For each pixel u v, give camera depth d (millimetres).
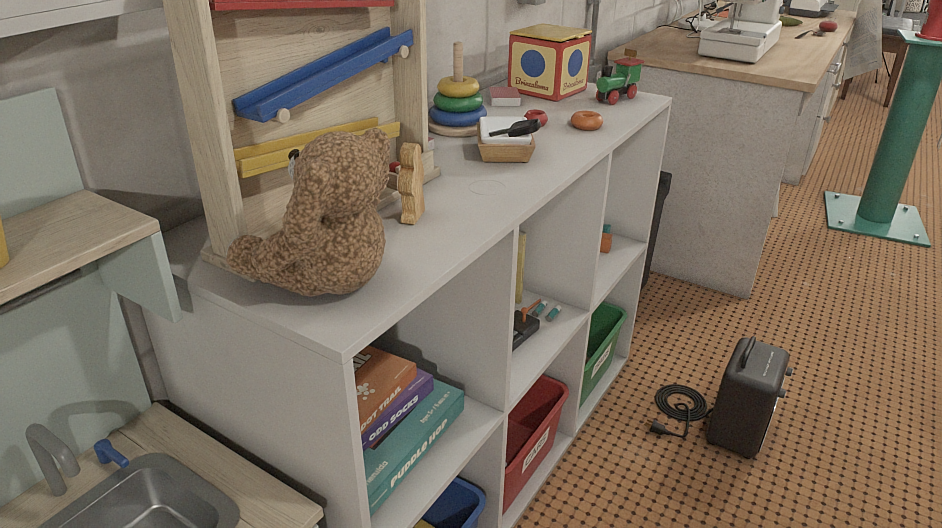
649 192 1600
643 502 1439
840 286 2220
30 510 787
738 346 1554
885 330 1997
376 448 992
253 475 847
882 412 1680
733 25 2054
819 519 1392
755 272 2091
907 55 2352
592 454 1562
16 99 680
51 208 727
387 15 963
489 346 1079
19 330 753
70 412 841
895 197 2557
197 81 687
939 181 3047
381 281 792
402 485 992
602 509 1423
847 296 2166
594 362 1624
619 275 1526
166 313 761
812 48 2155
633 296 1755
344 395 703
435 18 1294
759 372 1466
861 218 2653
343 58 900
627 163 1599
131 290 789
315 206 649
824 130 3663
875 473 1501
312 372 719
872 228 2575
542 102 1432
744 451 1525
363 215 718
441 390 1107
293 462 842
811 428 1633
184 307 824
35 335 772
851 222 2619
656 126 1518
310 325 713
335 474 792
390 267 820
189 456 873
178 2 650
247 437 887
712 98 1933
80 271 762
